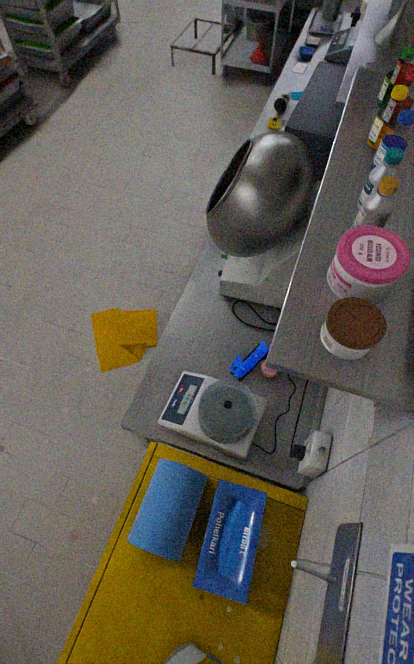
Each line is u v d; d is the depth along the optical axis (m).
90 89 3.607
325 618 0.623
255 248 1.129
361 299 0.559
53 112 3.425
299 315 0.606
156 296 2.448
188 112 3.435
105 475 1.912
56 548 1.755
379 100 0.874
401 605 0.416
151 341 2.280
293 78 2.077
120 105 3.482
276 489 1.034
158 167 3.063
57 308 2.399
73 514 1.825
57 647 1.581
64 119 3.373
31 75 3.722
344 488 0.752
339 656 0.527
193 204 2.859
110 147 3.187
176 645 0.870
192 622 0.891
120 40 4.072
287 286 1.309
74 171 3.034
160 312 2.388
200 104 3.497
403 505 0.491
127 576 0.934
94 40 3.702
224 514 0.936
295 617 0.809
